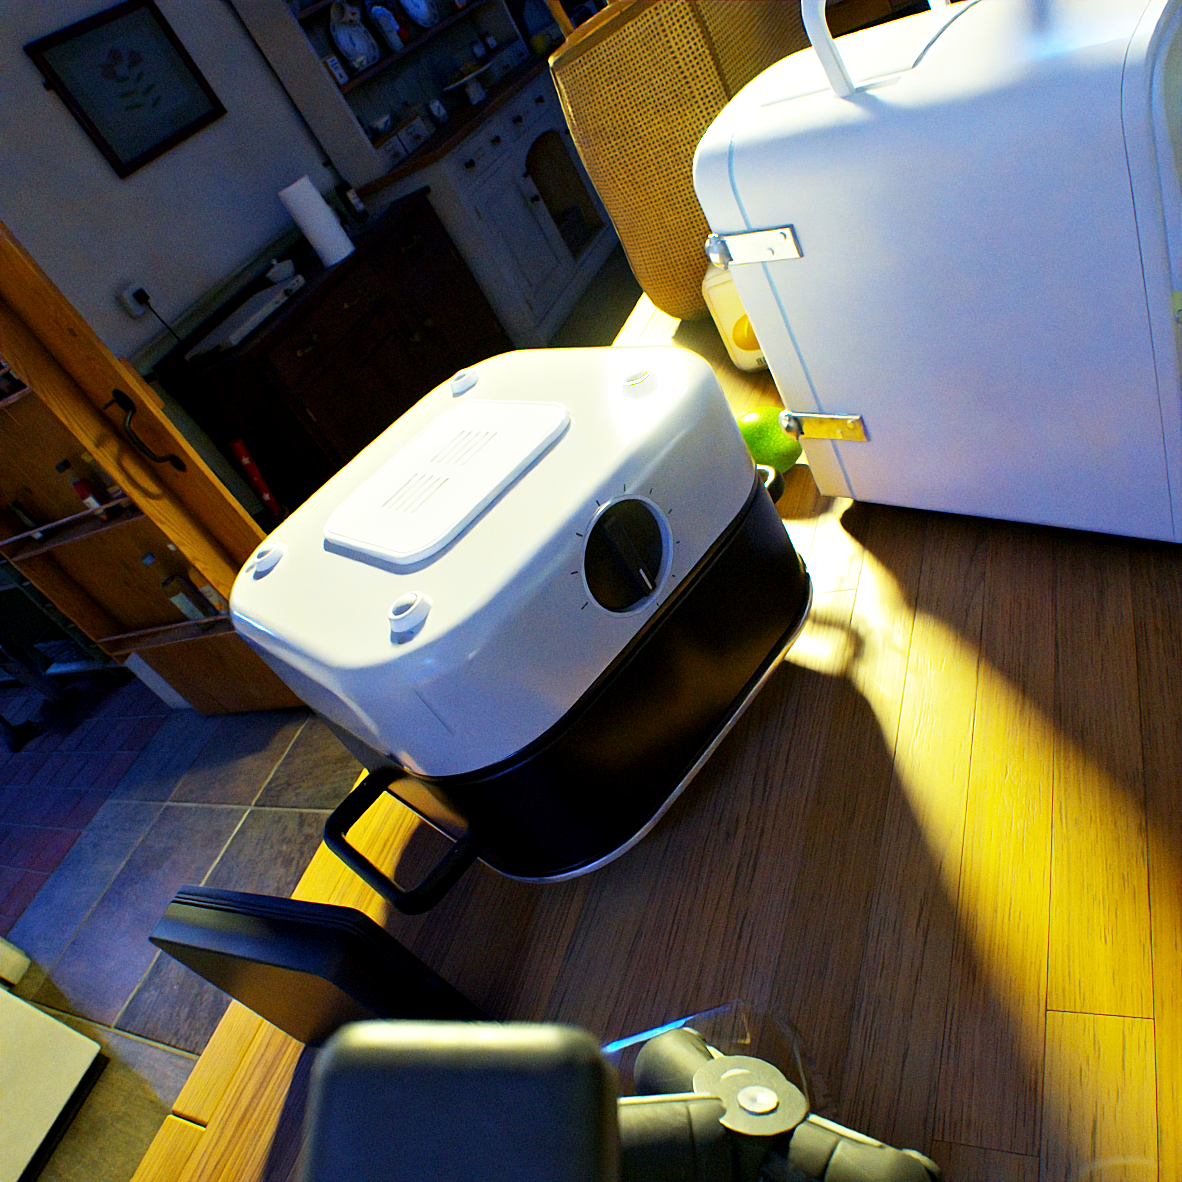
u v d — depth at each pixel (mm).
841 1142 133
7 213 2524
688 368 479
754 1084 147
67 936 2387
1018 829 447
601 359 539
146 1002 2050
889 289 509
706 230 954
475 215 3611
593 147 928
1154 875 400
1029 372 488
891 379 557
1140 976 373
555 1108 50
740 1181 137
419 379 3307
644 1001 473
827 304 547
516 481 473
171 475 2067
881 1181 126
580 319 3996
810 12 450
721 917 489
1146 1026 358
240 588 540
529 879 495
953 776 487
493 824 465
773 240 533
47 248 2619
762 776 547
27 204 2576
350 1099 51
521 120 3890
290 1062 547
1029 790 460
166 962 2122
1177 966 369
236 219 3218
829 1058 409
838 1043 412
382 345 3166
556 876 487
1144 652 485
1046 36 395
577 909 537
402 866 631
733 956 469
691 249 974
